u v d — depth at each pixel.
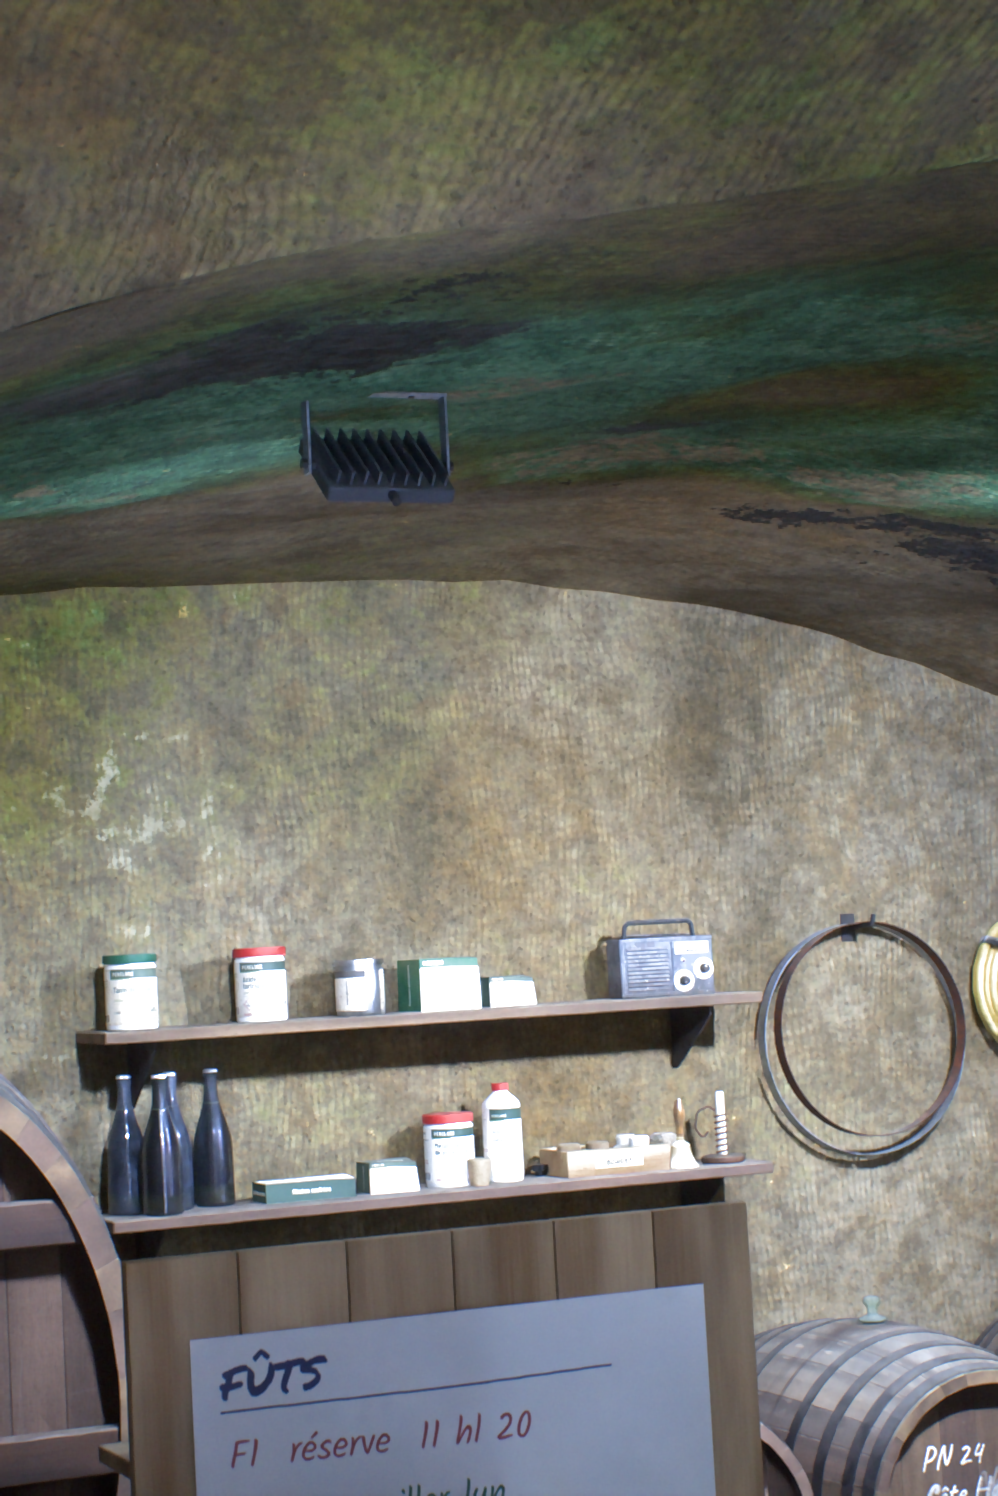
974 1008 6.936
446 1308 3.410
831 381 4.530
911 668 6.959
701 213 3.160
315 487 4.928
